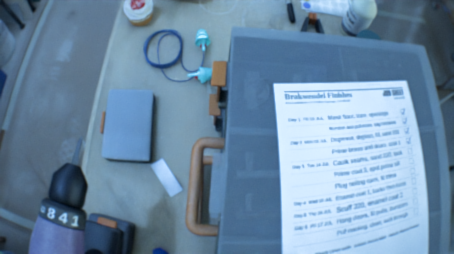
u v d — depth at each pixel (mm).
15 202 1067
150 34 605
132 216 418
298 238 253
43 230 206
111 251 325
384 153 297
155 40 598
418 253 219
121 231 349
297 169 295
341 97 339
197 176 342
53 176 248
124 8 593
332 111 329
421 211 250
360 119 323
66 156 1220
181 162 470
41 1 1739
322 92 343
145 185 448
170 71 560
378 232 246
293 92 344
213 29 612
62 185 240
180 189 444
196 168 347
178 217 421
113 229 345
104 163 465
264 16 631
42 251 191
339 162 296
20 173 1151
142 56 578
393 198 266
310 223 261
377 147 302
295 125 322
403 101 333
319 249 244
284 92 344
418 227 239
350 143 307
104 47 1538
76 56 1509
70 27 1614
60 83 1421
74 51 1526
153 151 480
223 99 408
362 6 517
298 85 348
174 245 395
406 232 239
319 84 349
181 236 403
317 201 274
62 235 210
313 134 315
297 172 293
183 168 465
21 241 961
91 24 1623
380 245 236
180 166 467
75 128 1296
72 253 207
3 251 861
